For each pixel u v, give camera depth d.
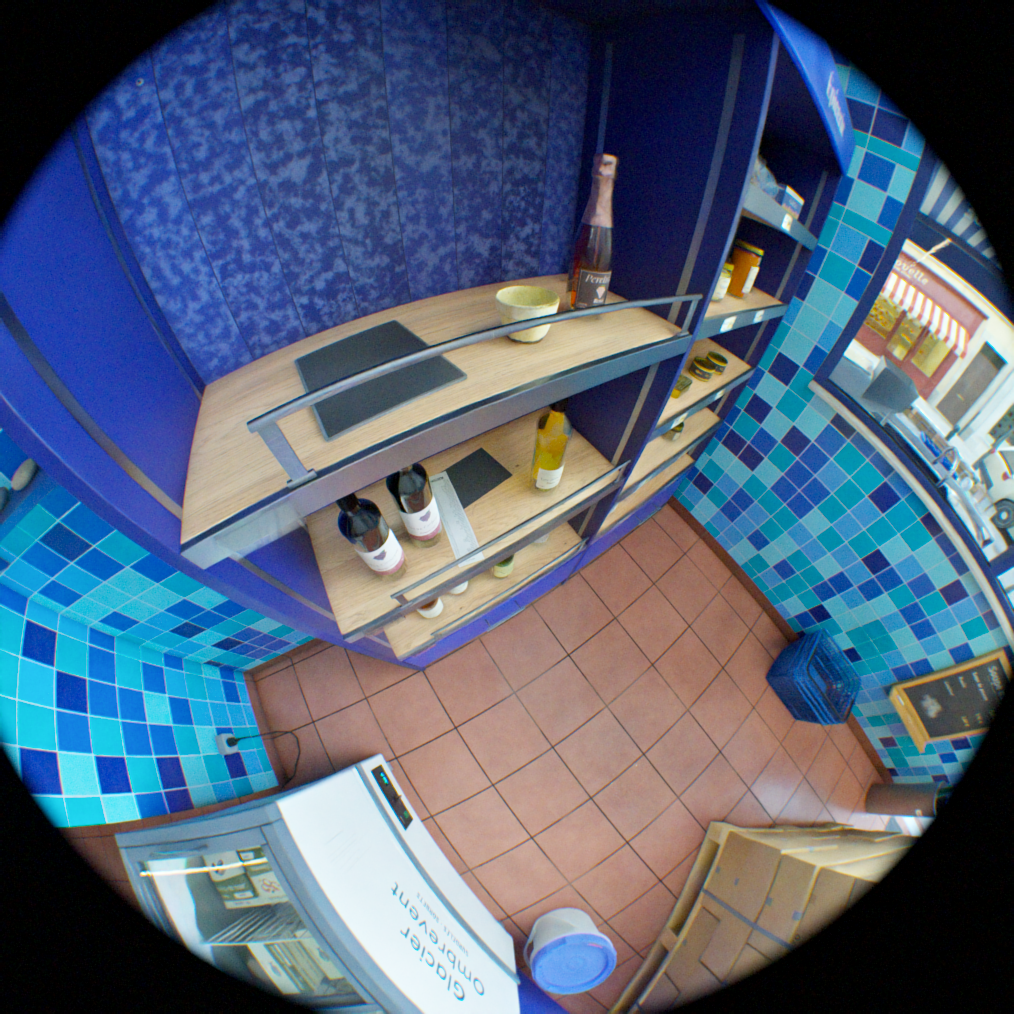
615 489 0.832
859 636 0.767
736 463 1.232
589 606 1.411
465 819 0.837
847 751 0.694
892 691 0.543
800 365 0.788
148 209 0.156
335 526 0.685
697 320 0.421
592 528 1.024
